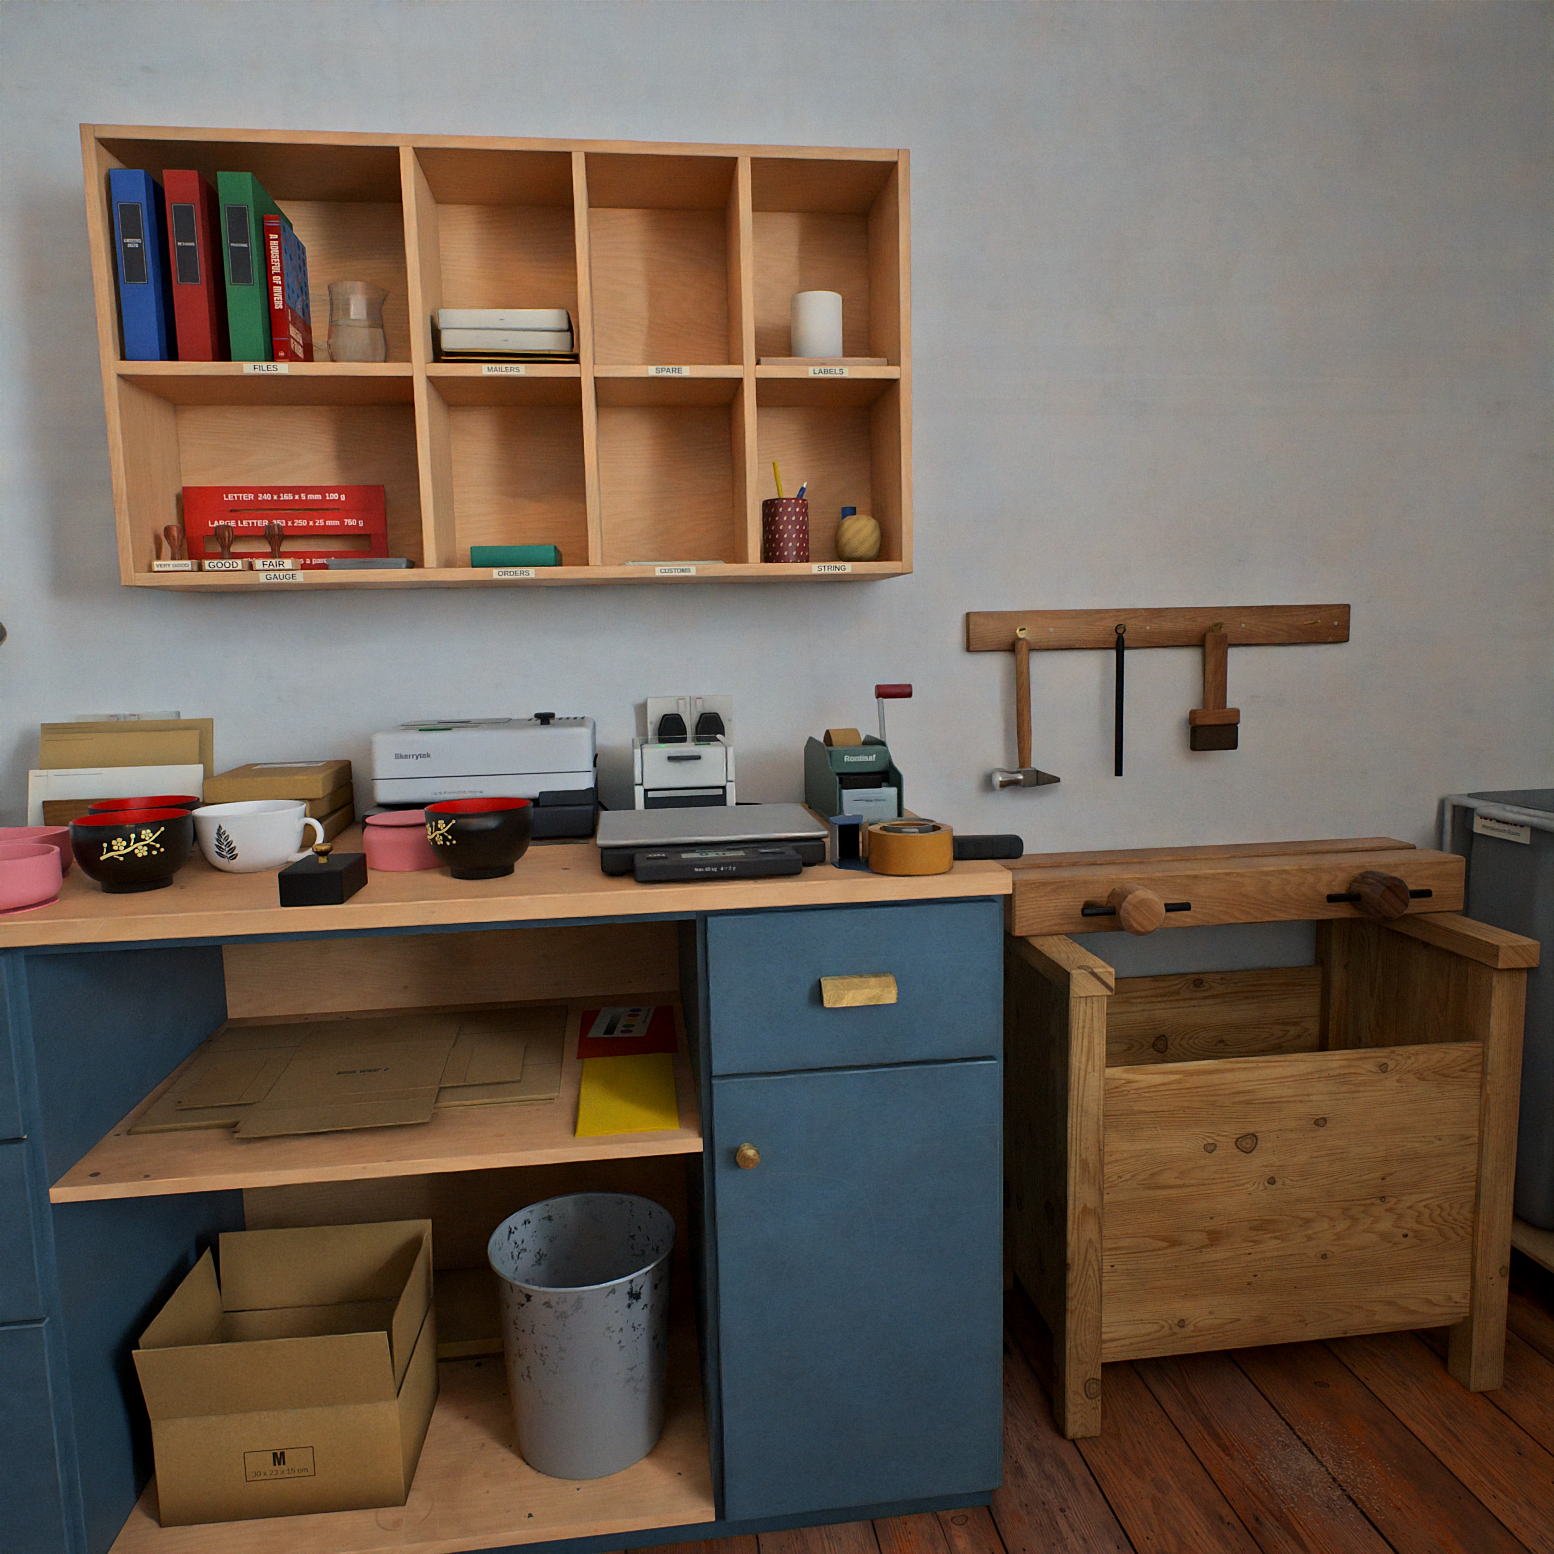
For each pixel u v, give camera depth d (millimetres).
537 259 1825
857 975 1377
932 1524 1523
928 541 1969
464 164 1649
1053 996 1676
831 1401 1440
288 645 1853
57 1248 1317
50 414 1768
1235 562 2045
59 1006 1343
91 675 1820
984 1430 1473
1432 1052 1691
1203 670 2061
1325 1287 1715
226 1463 1444
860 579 1914
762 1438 1434
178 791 1713
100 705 1827
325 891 1277
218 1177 1326
